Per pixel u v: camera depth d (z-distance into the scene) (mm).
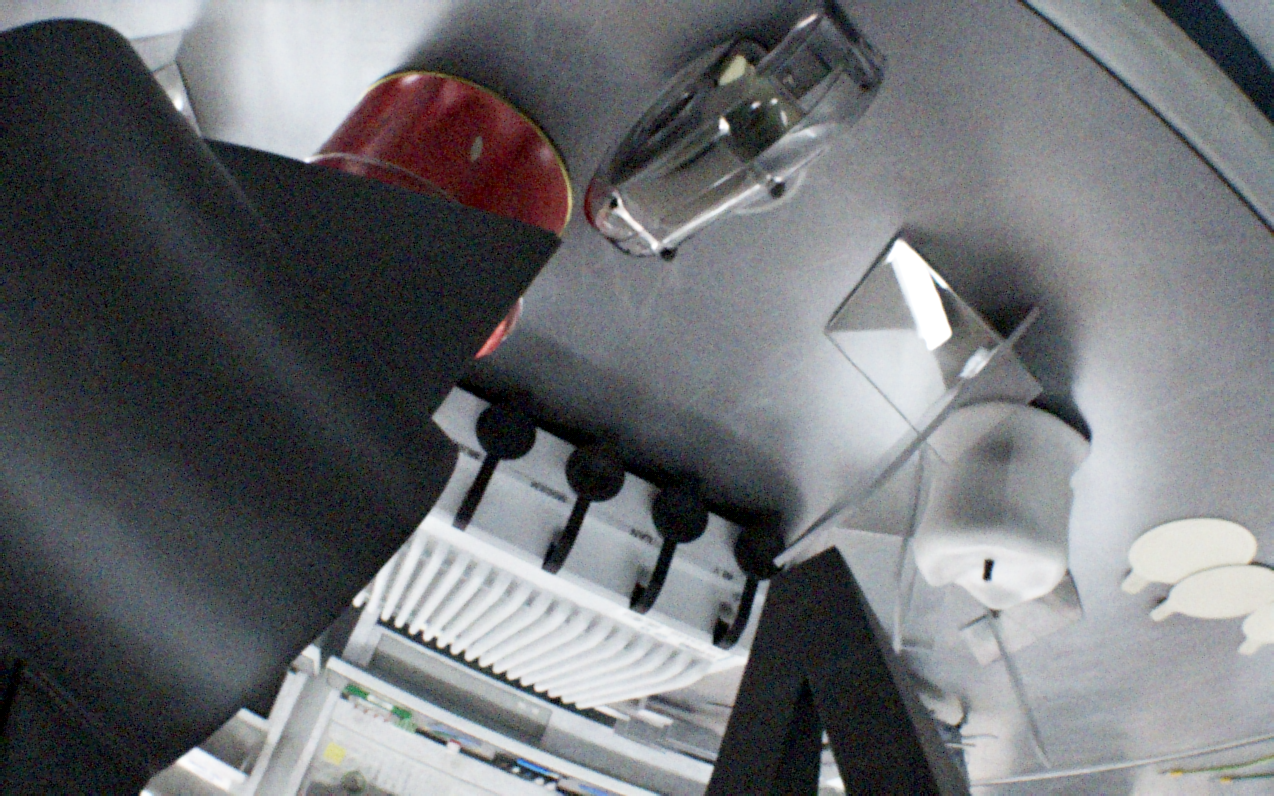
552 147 319
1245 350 268
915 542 353
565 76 291
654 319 392
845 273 325
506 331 322
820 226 310
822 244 317
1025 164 251
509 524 471
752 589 475
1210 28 843
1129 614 470
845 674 89
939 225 288
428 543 506
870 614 96
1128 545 407
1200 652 484
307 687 3011
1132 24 300
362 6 288
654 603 480
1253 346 265
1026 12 207
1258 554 368
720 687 898
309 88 335
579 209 348
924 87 244
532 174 311
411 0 280
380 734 2963
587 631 531
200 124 380
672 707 1065
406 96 298
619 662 539
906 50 235
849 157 278
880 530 484
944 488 344
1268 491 325
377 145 282
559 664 626
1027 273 289
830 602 99
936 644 604
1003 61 224
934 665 644
